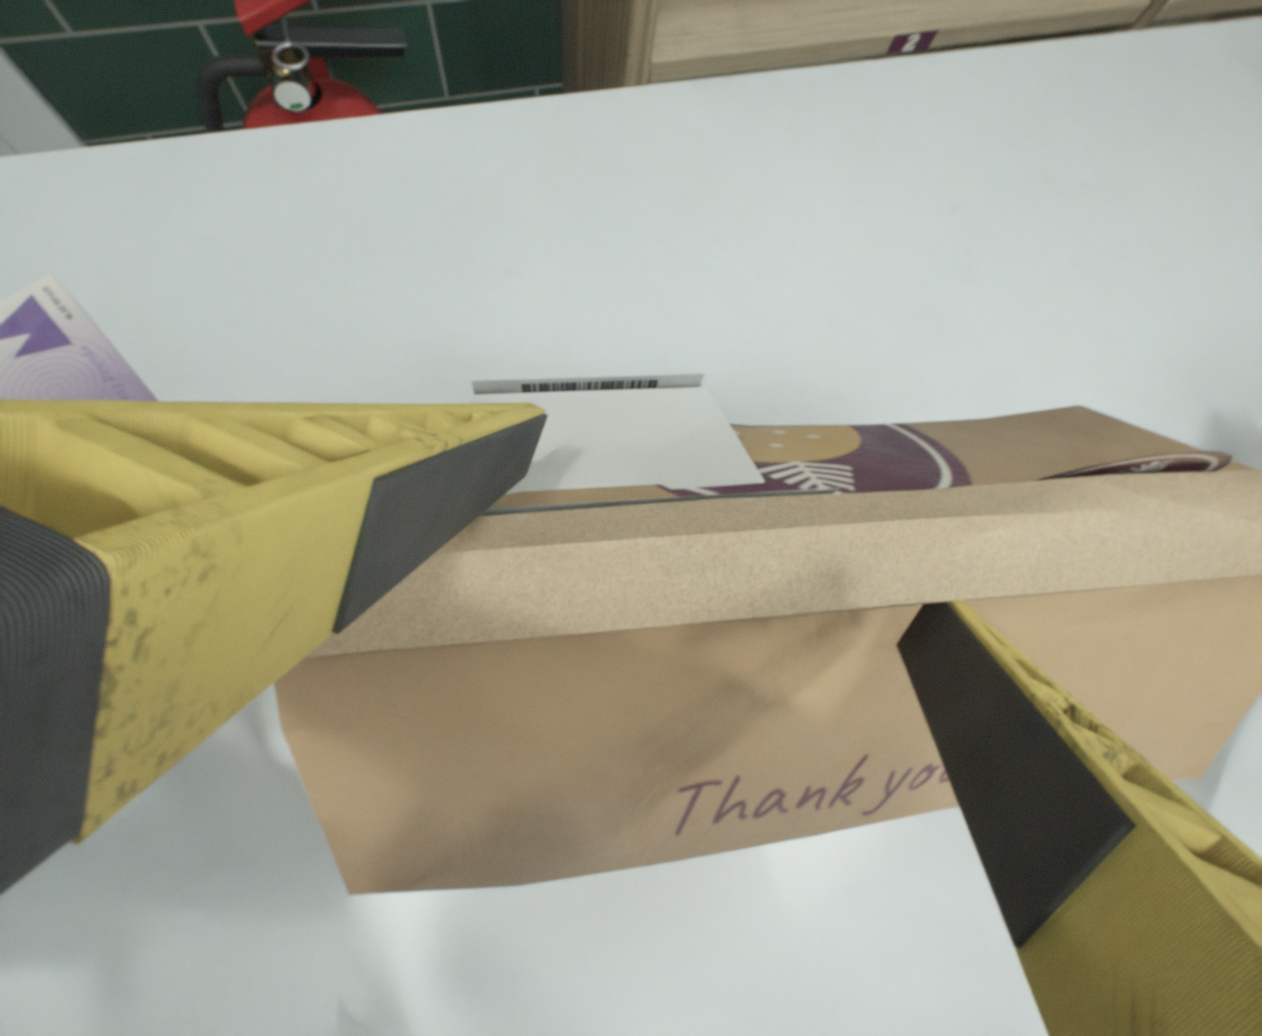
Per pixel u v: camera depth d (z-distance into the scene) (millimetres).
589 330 392
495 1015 286
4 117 565
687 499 119
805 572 110
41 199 374
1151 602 152
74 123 600
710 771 158
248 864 291
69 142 602
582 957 296
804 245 430
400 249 393
